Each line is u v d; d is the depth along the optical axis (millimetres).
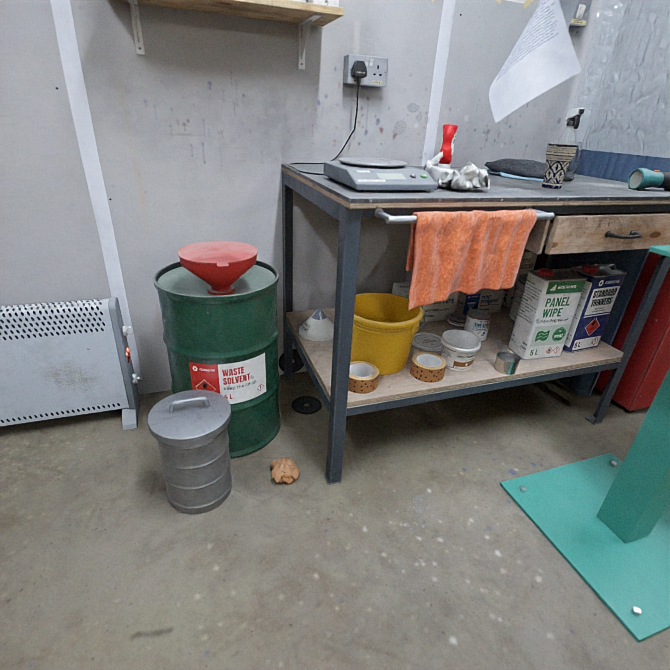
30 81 1189
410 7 1414
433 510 1292
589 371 1540
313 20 1253
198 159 1415
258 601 1025
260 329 1291
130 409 1566
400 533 1214
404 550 1167
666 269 1418
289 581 1073
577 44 1662
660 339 1610
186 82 1308
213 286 1210
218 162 1439
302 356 1527
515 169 1466
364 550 1161
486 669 921
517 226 1025
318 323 1563
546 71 1014
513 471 1456
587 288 1461
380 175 1022
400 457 1489
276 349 1432
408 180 1028
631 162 1533
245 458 1447
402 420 1674
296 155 1511
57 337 1379
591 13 1624
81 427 1543
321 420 1648
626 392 1763
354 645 950
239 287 1274
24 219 1334
